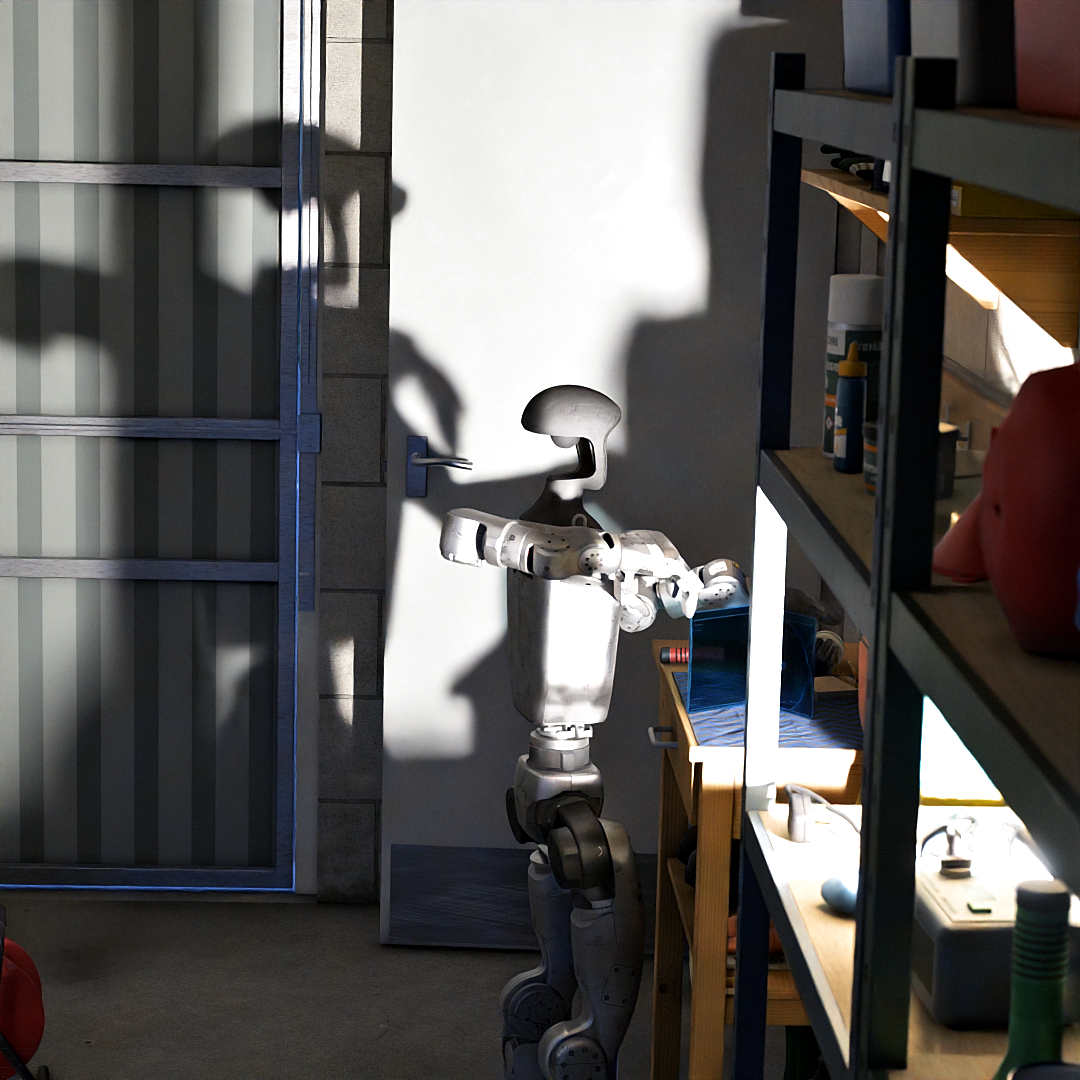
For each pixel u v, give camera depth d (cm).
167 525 582.2
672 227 531.7
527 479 541.9
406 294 536.8
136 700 588.6
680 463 539.6
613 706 548.9
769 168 307.0
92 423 575.0
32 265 571.6
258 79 566.3
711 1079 390.4
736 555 542.2
